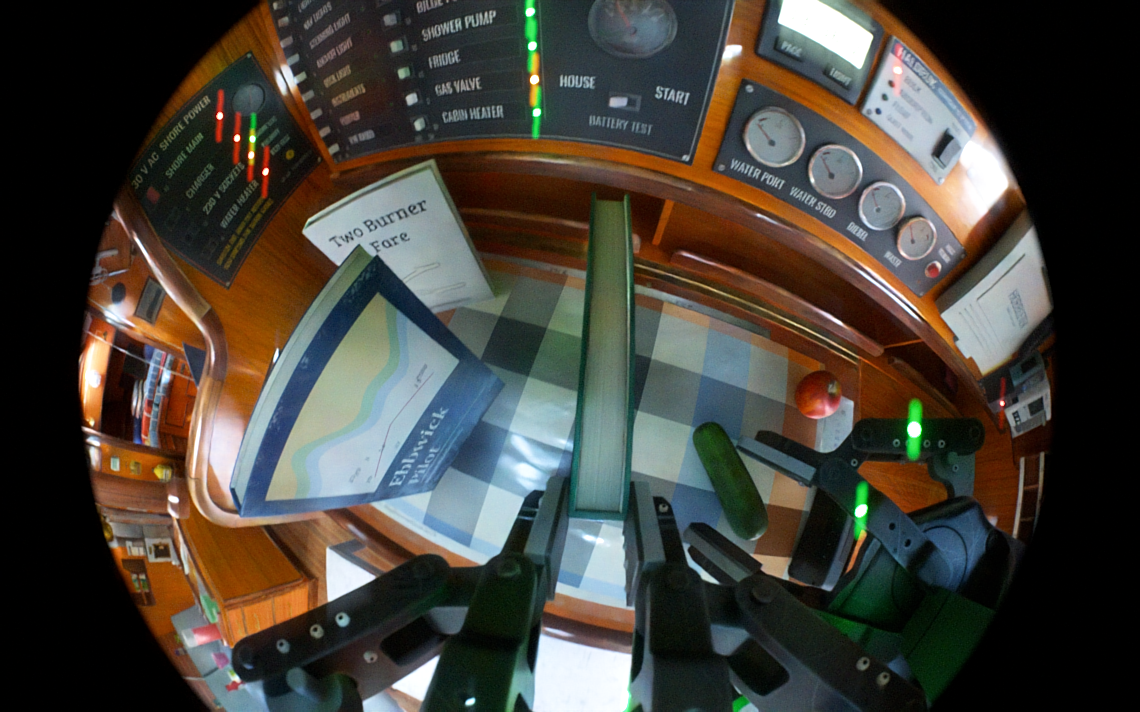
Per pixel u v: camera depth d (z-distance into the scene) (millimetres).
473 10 73
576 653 345
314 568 952
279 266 235
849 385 310
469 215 399
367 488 174
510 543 64
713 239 388
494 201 429
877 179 90
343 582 379
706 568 91
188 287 100
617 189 426
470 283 320
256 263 196
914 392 293
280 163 158
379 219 190
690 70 100
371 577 387
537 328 349
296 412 93
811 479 74
